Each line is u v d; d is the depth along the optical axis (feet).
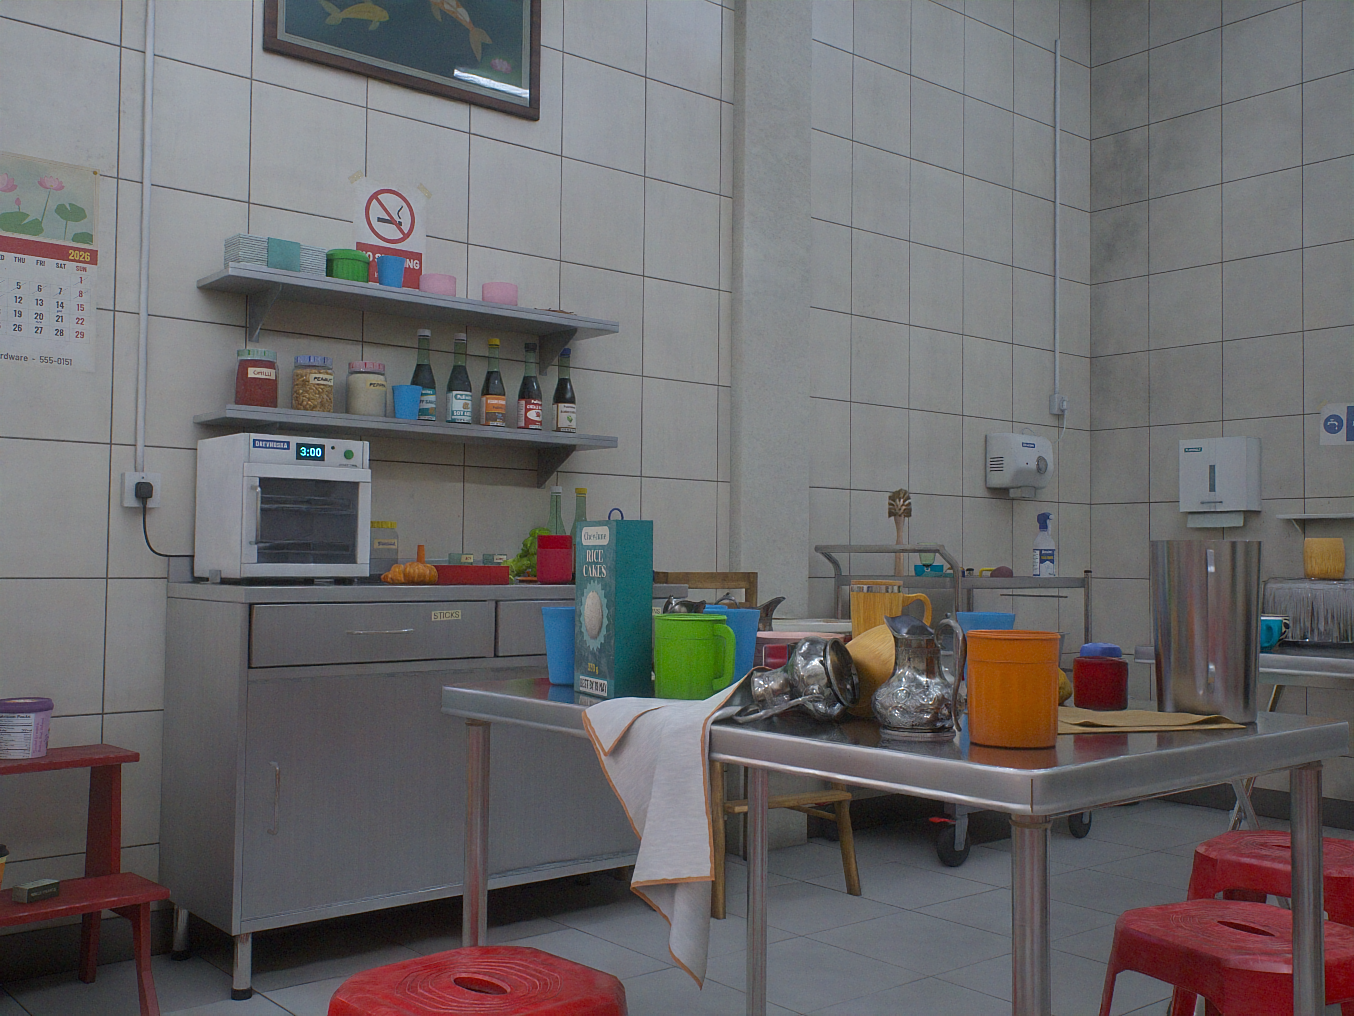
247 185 10.685
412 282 11.597
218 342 10.502
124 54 10.106
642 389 13.219
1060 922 11.271
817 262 14.849
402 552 11.477
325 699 9.465
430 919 11.134
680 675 4.888
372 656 9.637
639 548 5.159
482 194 12.084
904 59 15.883
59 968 9.654
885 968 9.926
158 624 10.151
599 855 11.043
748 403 13.854
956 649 13.311
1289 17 16.290
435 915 11.259
